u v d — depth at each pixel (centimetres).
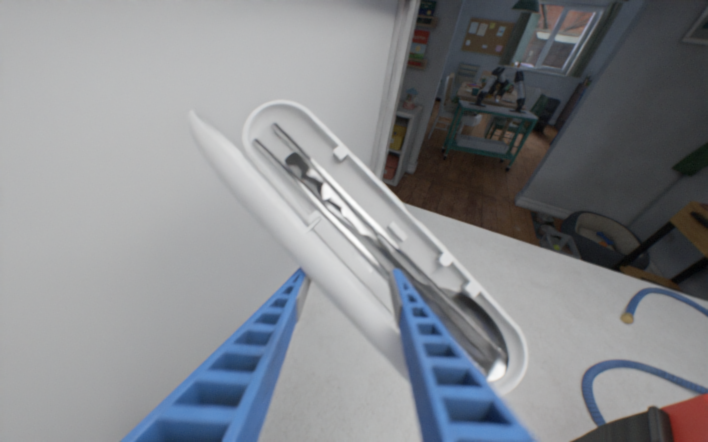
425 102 251.5
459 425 5.8
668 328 56.3
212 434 5.6
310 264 11.2
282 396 38.2
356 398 39.1
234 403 6.6
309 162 17.0
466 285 16.5
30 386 15.5
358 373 41.9
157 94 16.7
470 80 568.8
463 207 254.8
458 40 558.5
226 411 5.7
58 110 12.8
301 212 16.4
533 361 46.9
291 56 27.6
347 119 48.3
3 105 11.2
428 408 6.4
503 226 236.5
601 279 66.2
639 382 46.1
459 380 7.5
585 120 208.7
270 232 11.7
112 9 13.4
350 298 11.0
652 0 162.8
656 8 163.8
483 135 452.7
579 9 463.5
